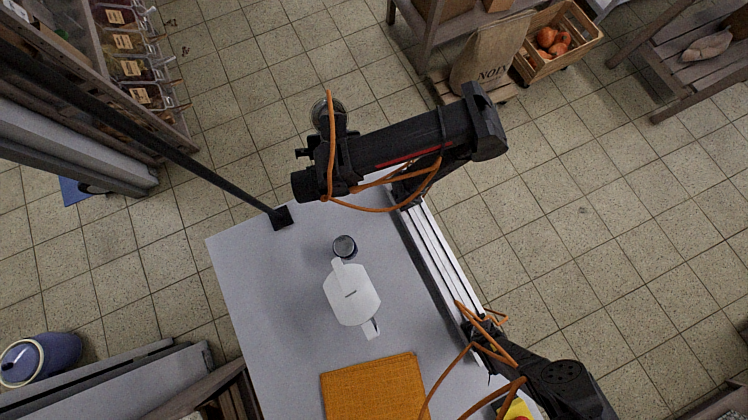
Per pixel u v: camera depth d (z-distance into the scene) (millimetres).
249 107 1954
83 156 1359
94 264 1705
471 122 377
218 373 1252
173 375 1274
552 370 364
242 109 1951
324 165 439
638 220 1728
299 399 710
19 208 1797
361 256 795
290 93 1977
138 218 1771
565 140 1863
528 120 1902
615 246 1692
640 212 1740
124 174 1599
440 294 752
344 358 732
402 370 710
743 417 1333
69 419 845
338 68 2022
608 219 1732
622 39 2051
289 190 1803
